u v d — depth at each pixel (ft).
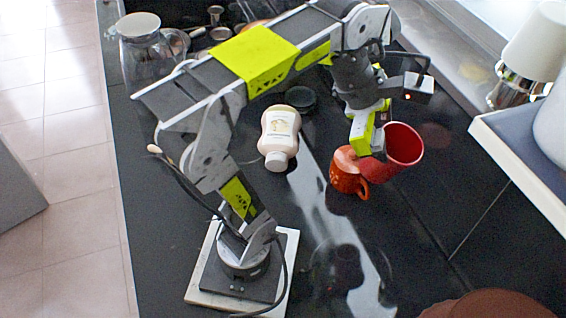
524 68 1.722
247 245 2.102
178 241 2.632
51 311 4.757
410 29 2.446
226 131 1.370
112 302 4.861
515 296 1.666
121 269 5.147
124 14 4.467
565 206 1.104
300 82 3.769
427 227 2.742
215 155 1.409
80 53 8.173
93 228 5.523
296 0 3.916
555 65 1.664
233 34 5.431
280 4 4.375
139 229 2.679
